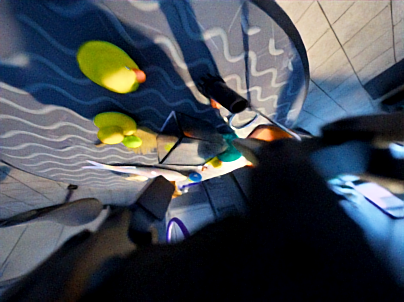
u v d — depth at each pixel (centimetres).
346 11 55.9
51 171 22.5
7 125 13.7
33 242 159.9
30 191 122.0
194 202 171.3
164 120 18.6
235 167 48.1
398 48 80.9
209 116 20.2
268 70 15.7
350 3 53.6
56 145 17.7
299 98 21.8
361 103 132.0
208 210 169.4
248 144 5.8
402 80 112.2
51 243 164.8
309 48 66.4
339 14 56.2
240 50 12.9
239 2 9.9
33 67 10.2
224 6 9.9
